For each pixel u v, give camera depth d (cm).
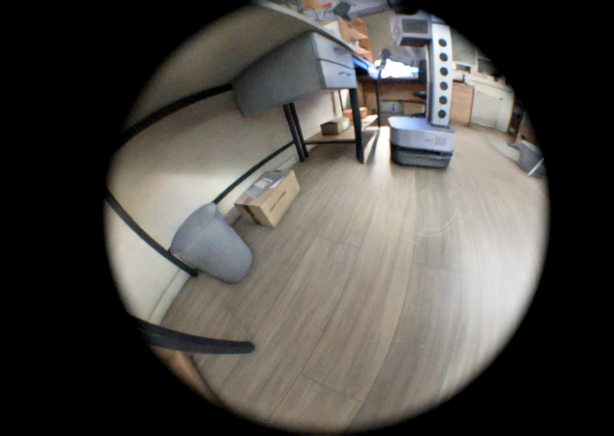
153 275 33.9
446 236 43.5
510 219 35.8
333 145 132.8
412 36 30.2
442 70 38.5
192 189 51.7
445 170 72.5
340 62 39.2
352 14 26.8
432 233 46.3
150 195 32.9
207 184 58.6
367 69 84.8
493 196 48.2
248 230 68.5
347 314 34.6
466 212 47.7
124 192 21.3
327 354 27.1
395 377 18.7
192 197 52.4
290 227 64.1
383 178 77.2
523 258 22.6
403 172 78.1
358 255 47.9
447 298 29.2
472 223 43.1
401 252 44.7
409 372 18.6
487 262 30.4
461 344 18.2
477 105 144.6
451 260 36.8
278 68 35.0
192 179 50.7
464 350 16.5
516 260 24.2
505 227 34.9
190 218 42.3
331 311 36.1
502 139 107.6
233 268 43.9
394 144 76.3
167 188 40.0
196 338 15.3
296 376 22.8
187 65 14.5
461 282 30.6
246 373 22.6
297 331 32.9
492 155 77.6
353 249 50.0
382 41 151.7
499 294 21.4
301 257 51.8
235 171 72.2
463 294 27.8
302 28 20.2
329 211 66.6
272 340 31.2
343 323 33.0
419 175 73.3
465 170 68.8
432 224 49.0
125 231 22.6
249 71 37.9
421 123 71.4
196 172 51.8
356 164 94.7
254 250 58.2
